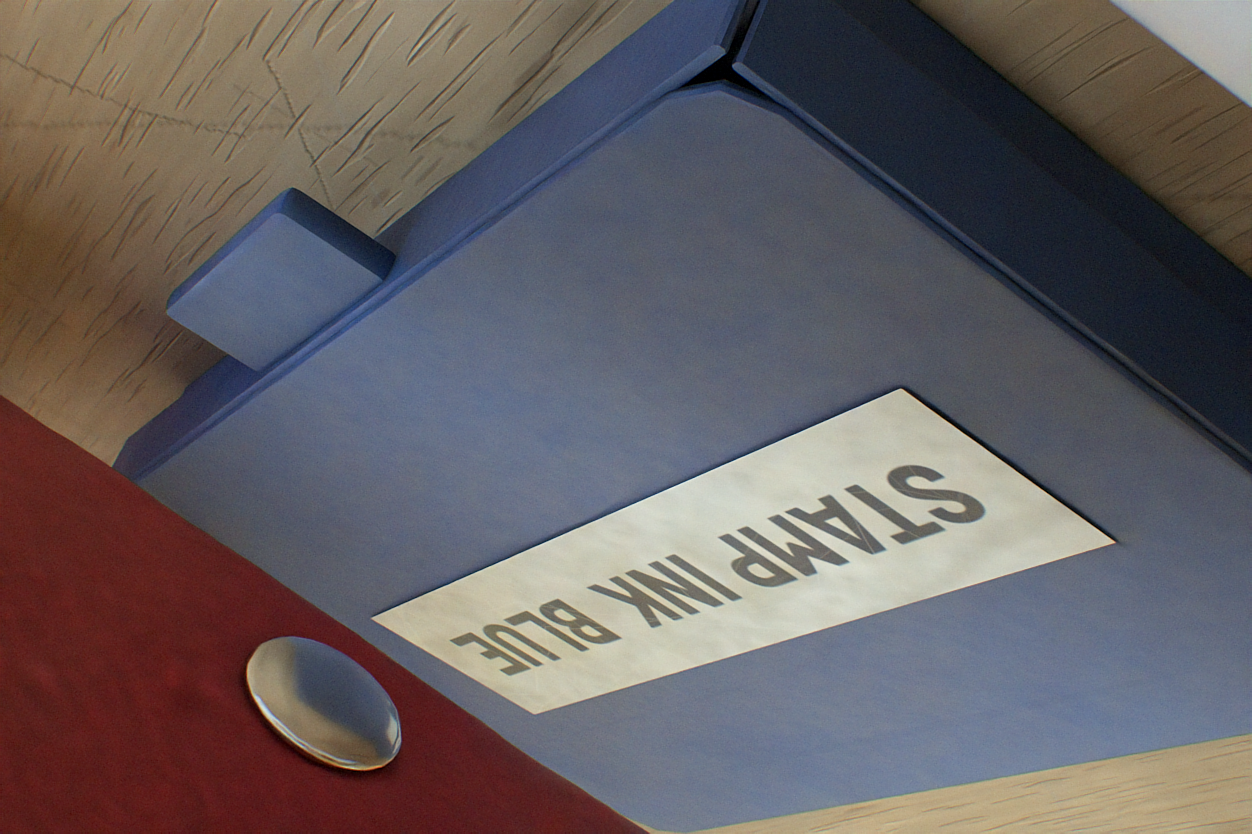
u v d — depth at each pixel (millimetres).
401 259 141
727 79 115
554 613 175
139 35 149
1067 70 120
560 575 168
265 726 94
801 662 167
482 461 156
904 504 139
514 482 157
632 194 119
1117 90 120
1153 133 122
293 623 101
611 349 135
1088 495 131
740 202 117
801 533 148
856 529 144
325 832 90
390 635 194
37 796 81
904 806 227
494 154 135
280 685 95
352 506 171
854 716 173
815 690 171
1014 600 146
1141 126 122
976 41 120
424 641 191
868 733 175
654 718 189
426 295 137
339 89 147
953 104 116
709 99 110
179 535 102
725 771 194
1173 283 122
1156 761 195
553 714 197
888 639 158
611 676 183
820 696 172
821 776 187
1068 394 122
